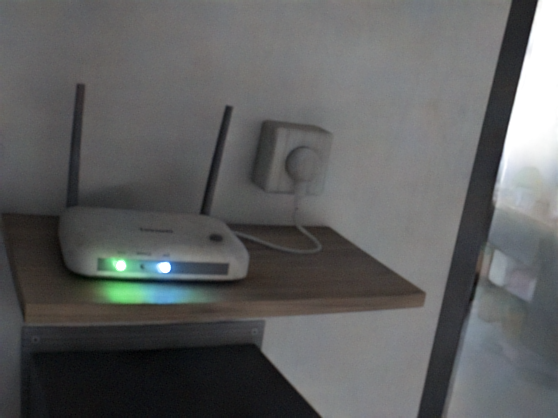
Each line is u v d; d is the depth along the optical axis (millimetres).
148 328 753
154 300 550
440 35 969
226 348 817
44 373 629
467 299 1112
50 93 639
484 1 1009
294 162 792
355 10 871
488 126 1063
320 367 939
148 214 654
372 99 915
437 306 1068
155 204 740
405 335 1035
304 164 796
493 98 1058
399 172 969
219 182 790
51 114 643
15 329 646
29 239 582
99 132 682
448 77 994
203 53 747
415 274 1025
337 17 855
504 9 1038
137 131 711
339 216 916
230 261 623
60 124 651
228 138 788
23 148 628
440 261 1054
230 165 796
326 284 702
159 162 735
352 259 800
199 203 777
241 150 802
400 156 965
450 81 998
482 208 1089
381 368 1015
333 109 878
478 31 1013
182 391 691
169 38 717
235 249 635
